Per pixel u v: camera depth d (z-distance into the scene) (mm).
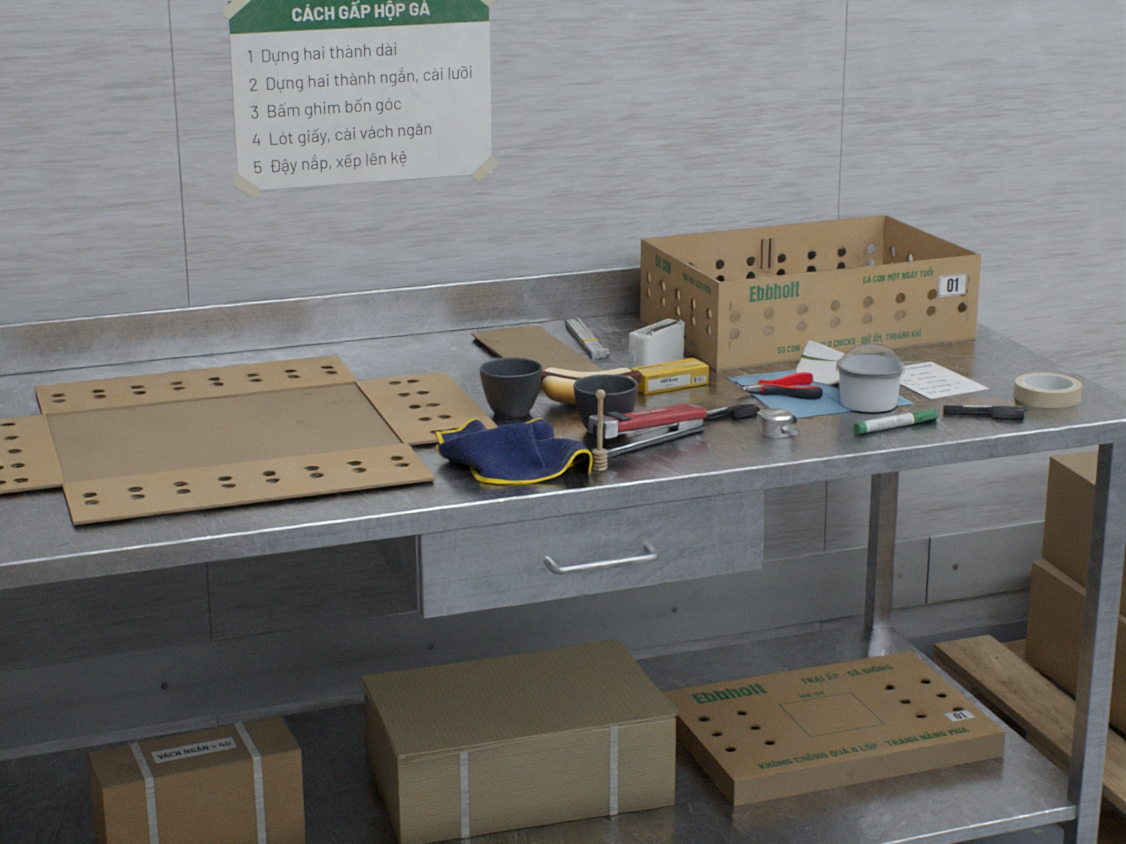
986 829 2971
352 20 3086
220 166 3089
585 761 2950
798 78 3370
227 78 3051
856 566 3710
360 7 3084
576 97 3248
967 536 3774
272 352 3104
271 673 3379
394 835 2941
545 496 2518
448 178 3219
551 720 2955
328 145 3135
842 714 3207
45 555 2331
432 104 3170
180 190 3081
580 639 3561
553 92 3233
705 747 3106
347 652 3415
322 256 3189
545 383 2822
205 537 2385
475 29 3156
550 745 2924
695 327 3059
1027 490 3796
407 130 3170
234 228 3127
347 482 2535
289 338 3127
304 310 3121
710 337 3011
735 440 2705
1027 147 3561
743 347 3008
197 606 3304
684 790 3064
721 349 2995
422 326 3195
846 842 2917
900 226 3331
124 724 3319
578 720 2955
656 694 3034
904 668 3365
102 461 2624
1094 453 3565
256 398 2874
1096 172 3626
